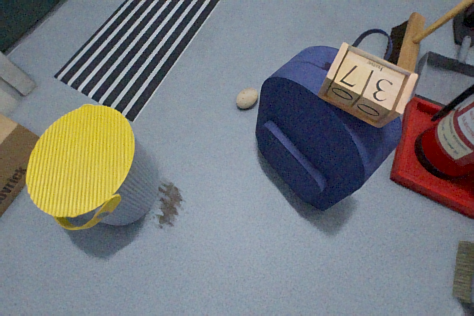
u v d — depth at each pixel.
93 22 1.129
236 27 1.080
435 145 0.712
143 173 0.652
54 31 1.113
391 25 1.050
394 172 0.755
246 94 0.858
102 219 0.621
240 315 0.641
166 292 0.669
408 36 0.873
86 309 0.660
